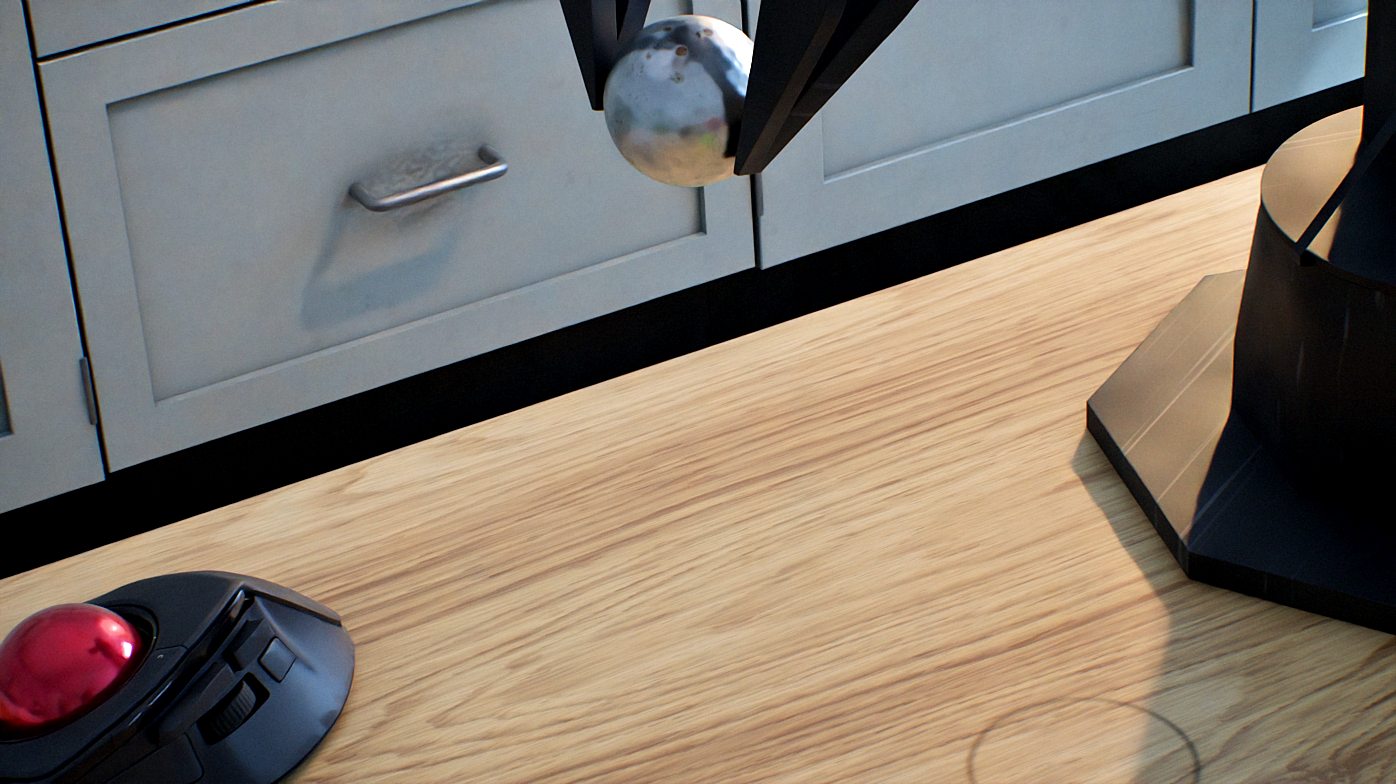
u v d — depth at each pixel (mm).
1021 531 953
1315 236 921
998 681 892
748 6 2330
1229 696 881
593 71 841
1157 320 1051
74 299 2183
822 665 903
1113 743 866
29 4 2064
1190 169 2717
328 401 2302
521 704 895
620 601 934
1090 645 904
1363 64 2646
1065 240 1099
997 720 878
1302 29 2597
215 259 2216
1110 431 979
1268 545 924
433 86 2241
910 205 2480
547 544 961
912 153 2462
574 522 970
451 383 2446
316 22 2169
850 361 1040
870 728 878
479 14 2234
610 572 947
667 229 2389
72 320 2173
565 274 2361
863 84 2418
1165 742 866
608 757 873
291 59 2178
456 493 987
